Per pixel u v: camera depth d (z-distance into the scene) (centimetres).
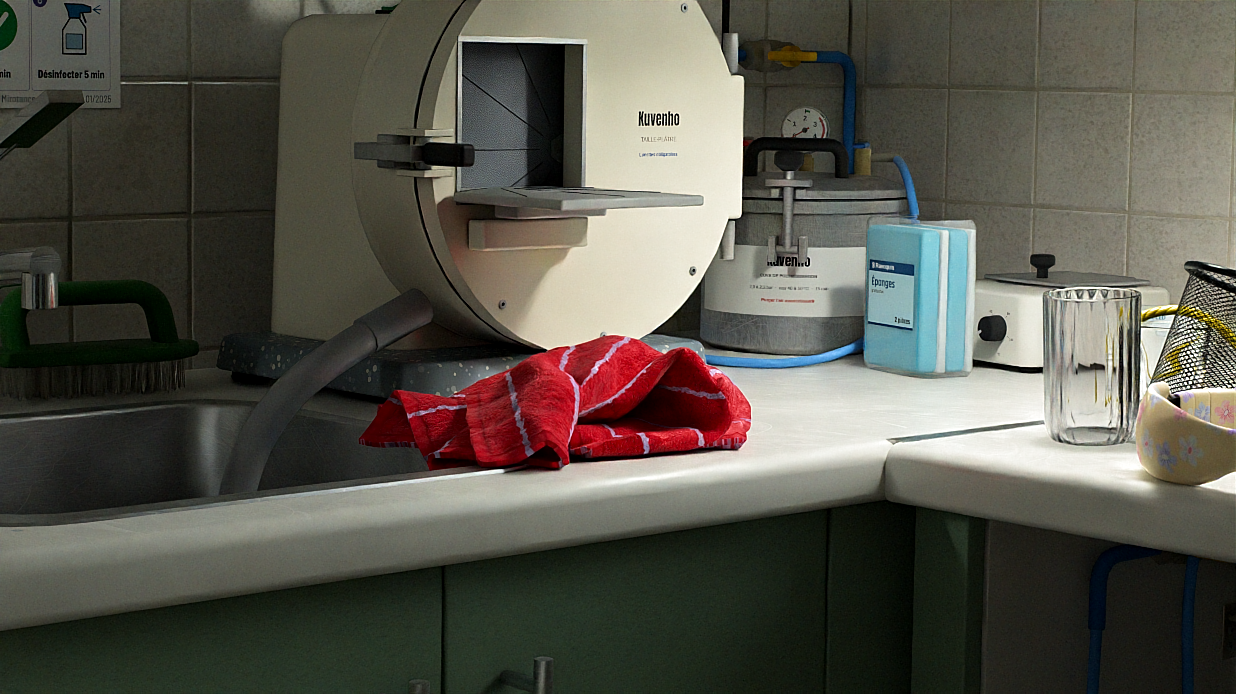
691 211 198.5
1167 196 232.0
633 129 193.7
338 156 197.6
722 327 230.1
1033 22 241.9
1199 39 228.4
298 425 182.8
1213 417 168.2
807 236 225.8
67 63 200.7
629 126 193.5
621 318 194.6
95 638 138.7
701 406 170.5
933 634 176.8
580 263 191.4
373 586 150.9
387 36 188.1
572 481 157.7
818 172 233.4
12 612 131.9
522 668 159.1
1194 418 157.7
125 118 204.8
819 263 226.0
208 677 143.8
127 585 136.3
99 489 183.7
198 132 209.4
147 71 205.7
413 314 186.4
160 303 196.3
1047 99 241.2
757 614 172.5
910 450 174.0
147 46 205.5
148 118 206.2
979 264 248.5
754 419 186.0
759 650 173.0
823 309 226.5
